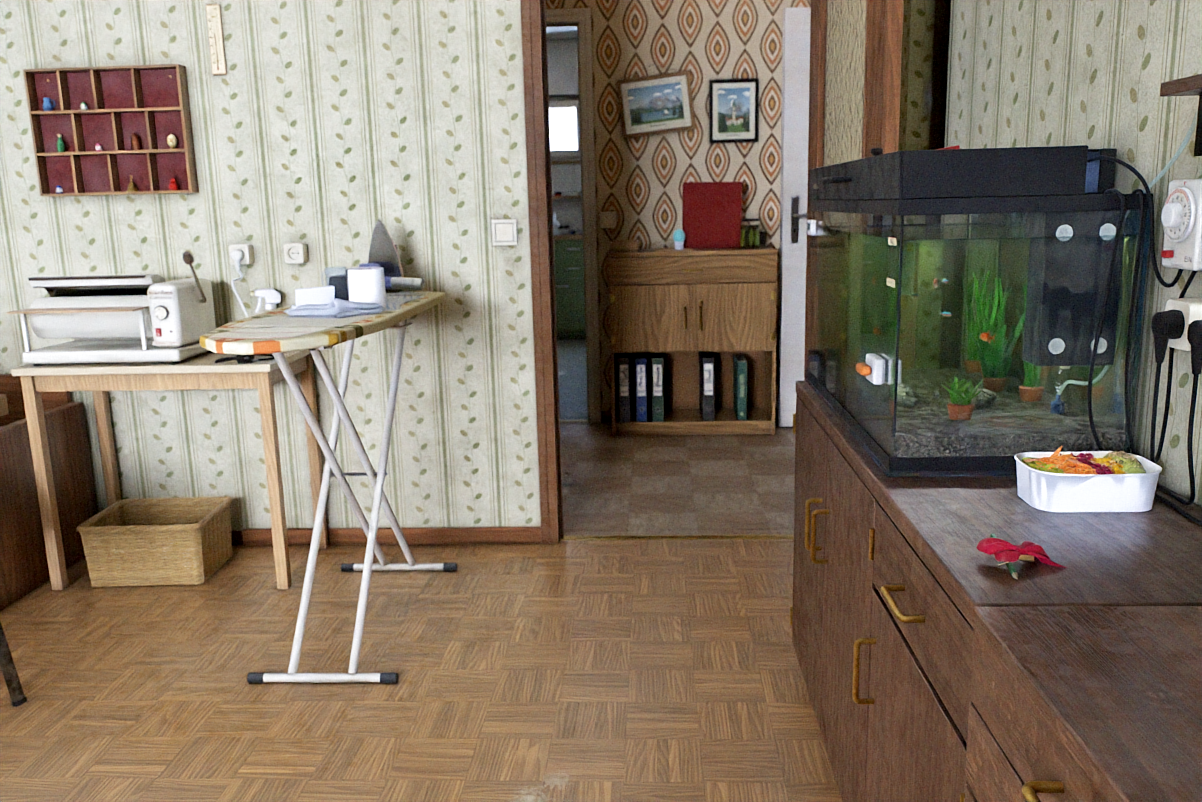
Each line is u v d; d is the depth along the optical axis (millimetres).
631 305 4701
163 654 2582
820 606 1984
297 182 3150
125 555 3039
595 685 2357
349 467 3339
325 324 2236
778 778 1960
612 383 4803
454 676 2420
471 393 3263
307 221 3174
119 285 2927
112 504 3243
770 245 4941
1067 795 745
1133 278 1392
